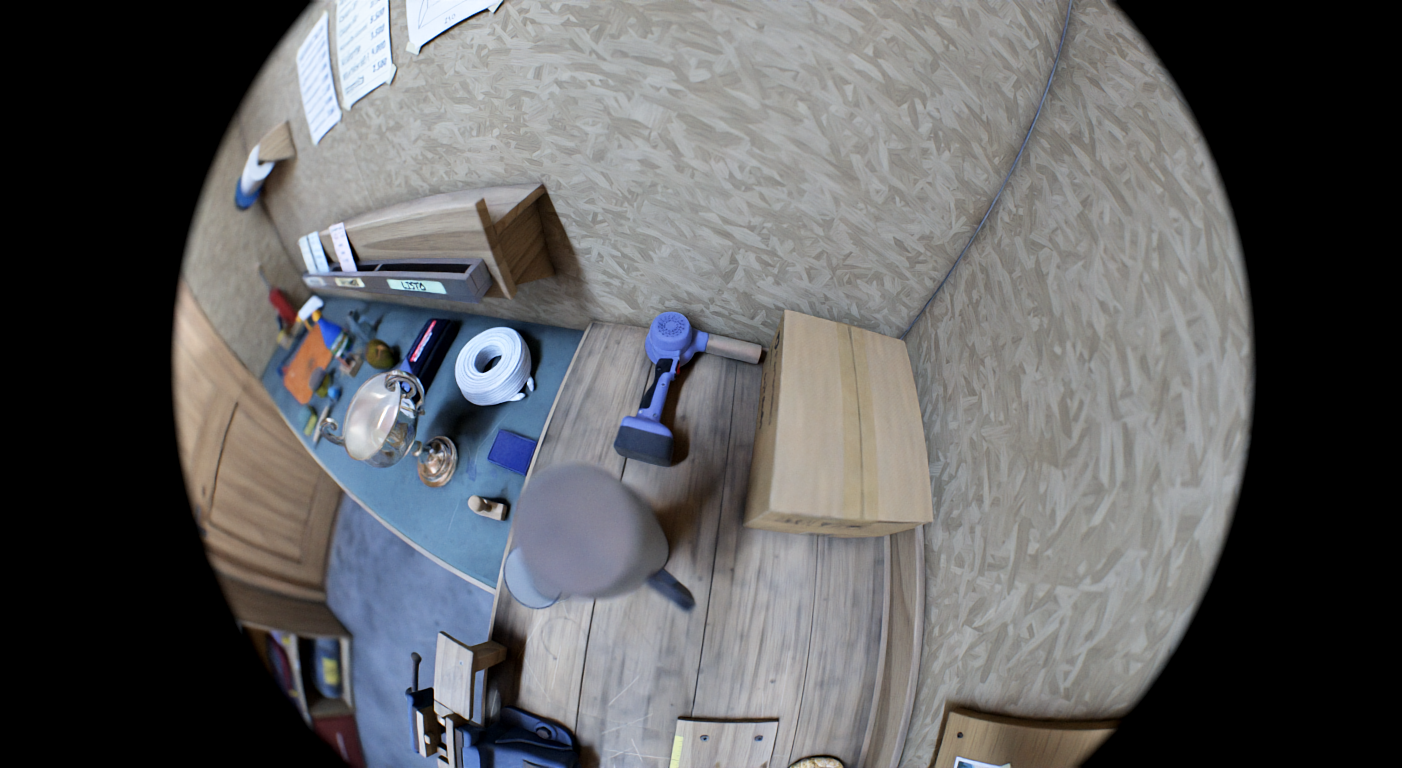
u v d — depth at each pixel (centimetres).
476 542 36.4
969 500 29.0
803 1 15.7
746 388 55.5
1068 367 17.6
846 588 36.6
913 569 32.9
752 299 52.1
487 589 32.4
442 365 54.0
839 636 32.0
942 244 36.4
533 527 13.3
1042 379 21.3
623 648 29.3
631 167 35.1
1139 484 6.5
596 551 13.2
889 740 16.5
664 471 45.3
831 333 45.0
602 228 43.4
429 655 56.4
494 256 31.3
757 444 45.5
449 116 25.2
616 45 21.4
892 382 40.9
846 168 31.6
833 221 38.1
